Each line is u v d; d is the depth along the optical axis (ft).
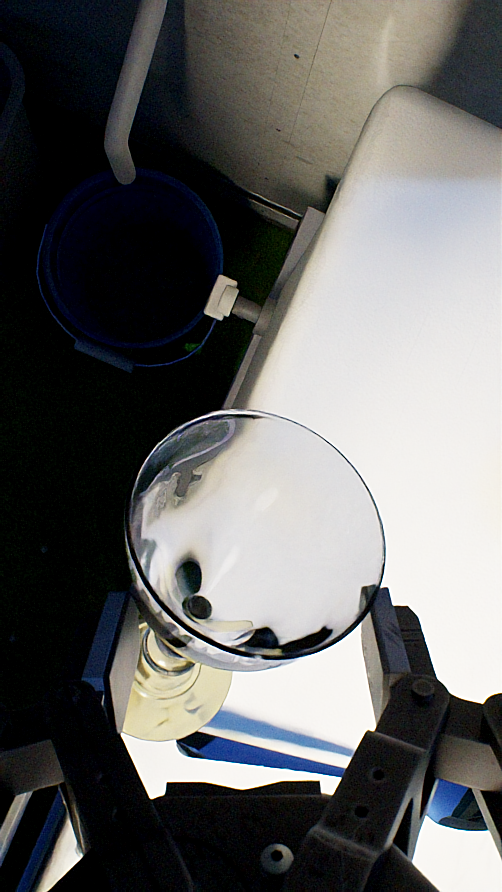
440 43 1.868
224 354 4.051
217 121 2.969
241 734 1.265
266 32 2.162
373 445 1.254
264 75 2.425
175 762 1.260
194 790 0.475
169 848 0.404
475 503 1.272
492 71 1.891
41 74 3.281
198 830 0.445
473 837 1.304
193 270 3.995
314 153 2.877
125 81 2.054
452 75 1.982
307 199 3.429
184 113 3.032
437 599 1.276
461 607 1.280
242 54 2.349
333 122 2.549
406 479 1.261
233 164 3.384
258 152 3.112
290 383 1.238
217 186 3.756
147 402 4.036
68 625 4.072
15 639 3.946
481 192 1.243
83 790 0.450
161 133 3.381
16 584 4.040
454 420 1.261
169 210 3.611
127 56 2.030
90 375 4.007
